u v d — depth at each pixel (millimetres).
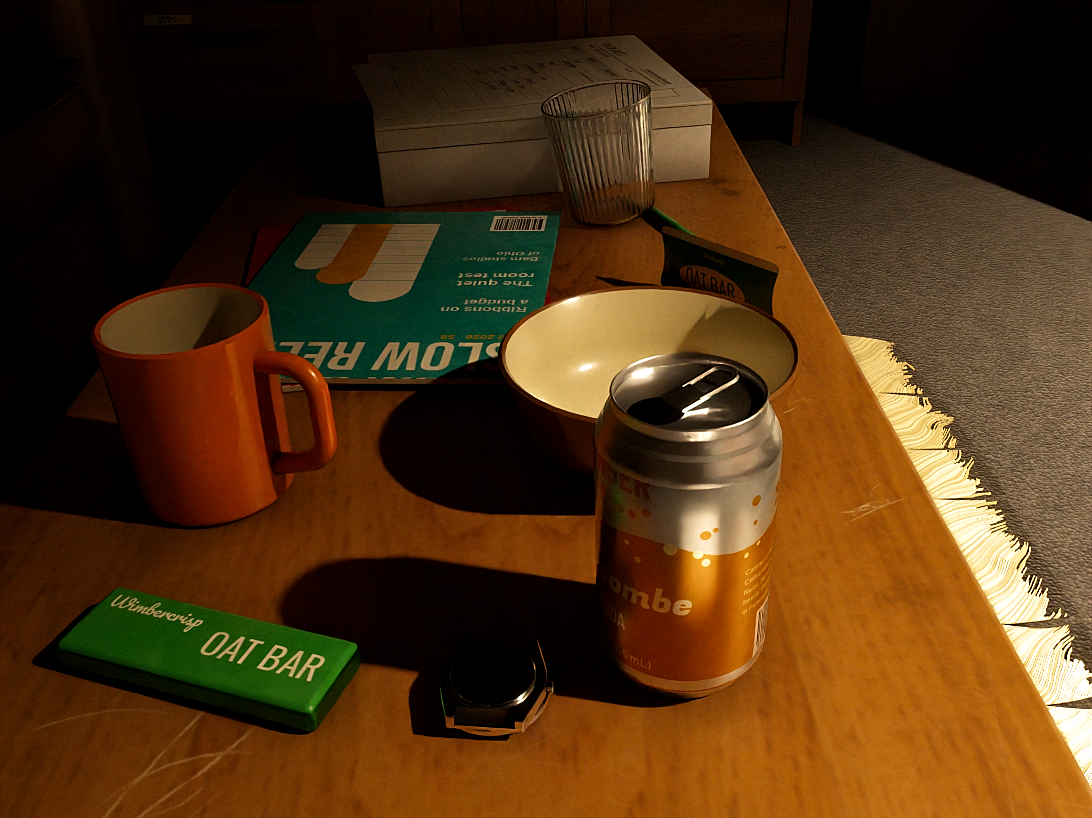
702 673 385
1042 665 976
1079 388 1407
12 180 1116
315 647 414
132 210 1434
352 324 672
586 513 506
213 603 460
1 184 1093
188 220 2096
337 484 535
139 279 1475
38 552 496
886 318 1608
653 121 887
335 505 519
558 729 391
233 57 2250
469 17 2204
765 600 389
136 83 2268
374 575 472
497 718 387
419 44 2239
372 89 961
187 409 470
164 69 2261
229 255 808
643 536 358
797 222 1965
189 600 462
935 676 407
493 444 562
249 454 496
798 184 2146
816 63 2802
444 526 501
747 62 2264
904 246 1848
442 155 872
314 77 2273
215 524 505
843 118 2542
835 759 375
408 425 582
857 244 1863
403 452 559
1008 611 1037
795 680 408
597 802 363
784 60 2260
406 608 452
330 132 1091
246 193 933
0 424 1121
